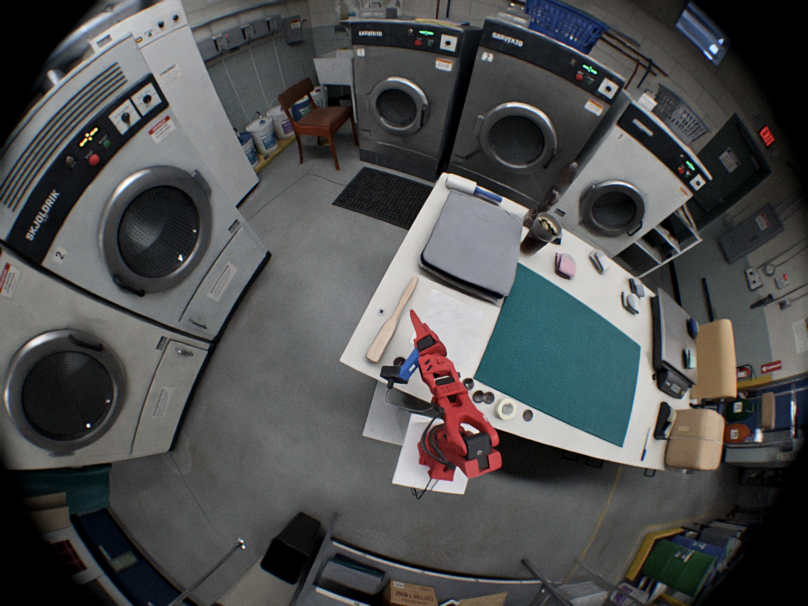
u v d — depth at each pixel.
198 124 0.982
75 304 0.352
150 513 0.769
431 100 1.264
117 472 0.819
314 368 1.388
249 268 1.421
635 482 1.065
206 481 1.022
